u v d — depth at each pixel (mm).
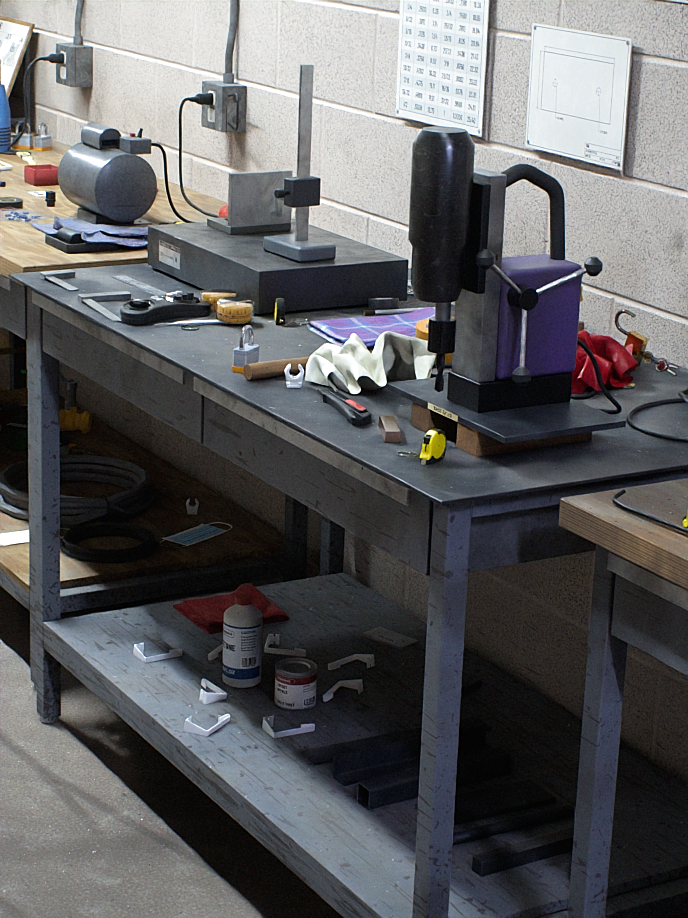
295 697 3621
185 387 3310
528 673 3851
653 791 3374
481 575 3953
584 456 2825
